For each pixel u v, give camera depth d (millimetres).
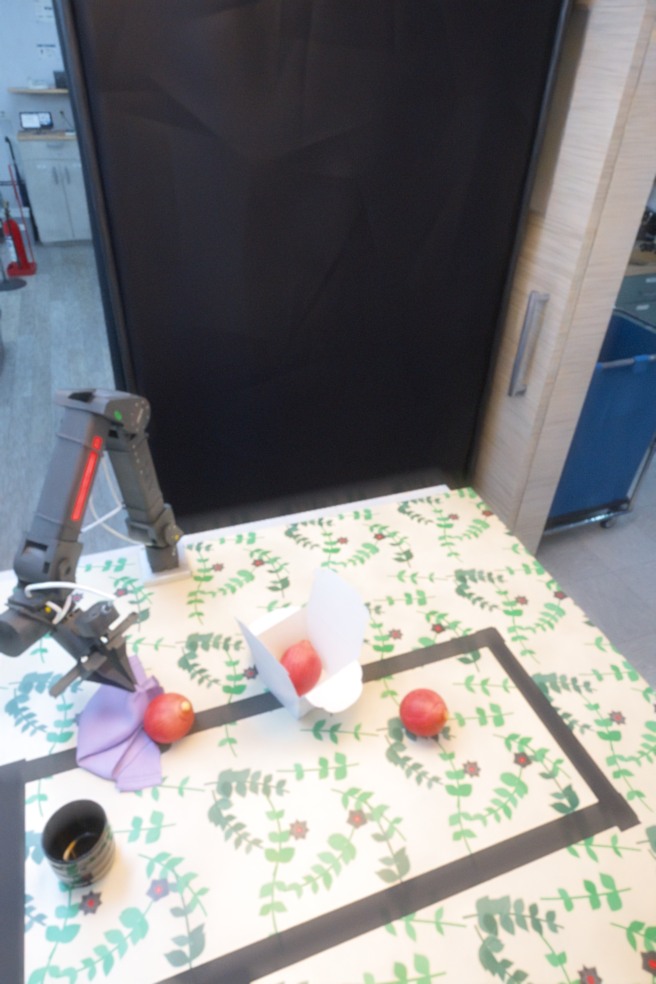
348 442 1954
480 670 1051
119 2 1173
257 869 791
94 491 2854
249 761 907
